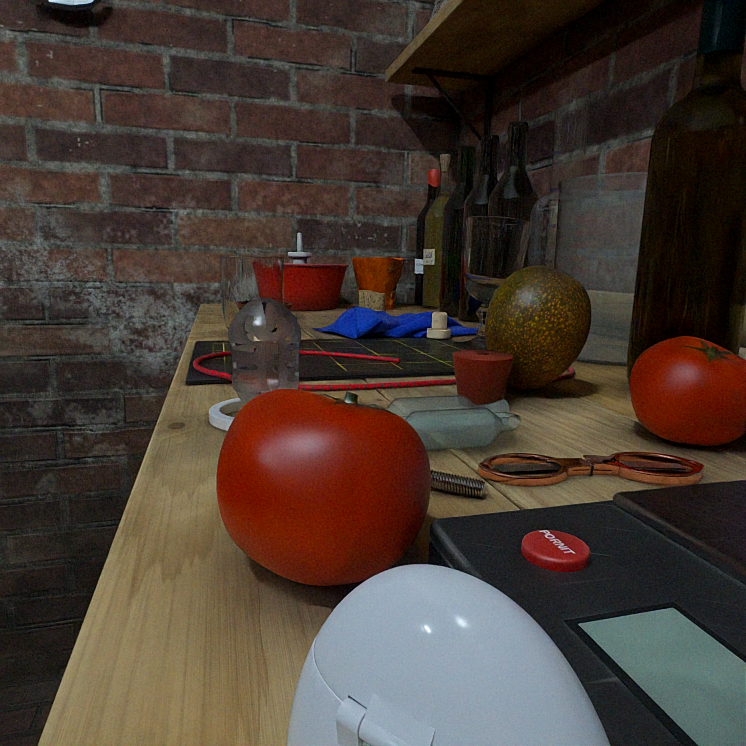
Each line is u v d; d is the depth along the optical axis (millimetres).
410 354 575
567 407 385
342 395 407
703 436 288
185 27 1138
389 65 1258
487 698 54
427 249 1187
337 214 1292
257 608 156
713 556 140
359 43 1233
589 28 863
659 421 293
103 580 168
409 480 149
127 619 150
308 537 141
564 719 53
